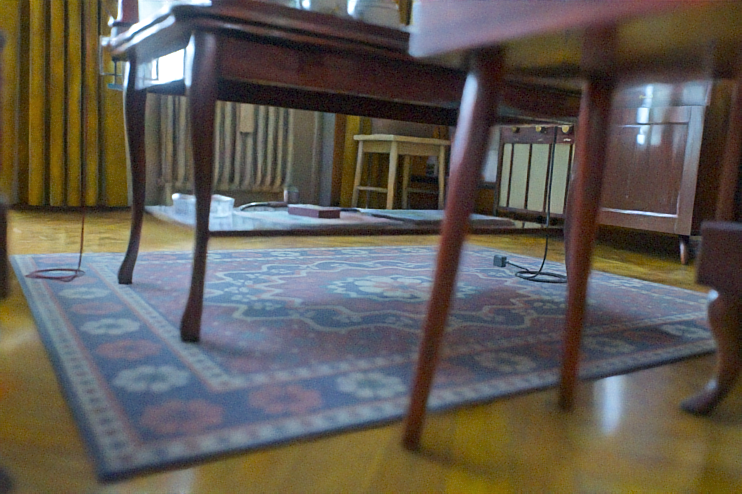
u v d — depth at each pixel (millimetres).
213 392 763
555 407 799
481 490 580
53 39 2579
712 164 2222
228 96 1385
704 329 1260
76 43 2619
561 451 673
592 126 697
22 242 1827
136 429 649
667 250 2725
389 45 1033
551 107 1333
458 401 785
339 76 1046
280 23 924
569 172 2668
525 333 1139
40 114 2598
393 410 743
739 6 370
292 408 730
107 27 2687
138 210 1308
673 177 2260
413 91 1132
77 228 2208
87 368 817
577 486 599
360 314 1203
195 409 709
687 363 1032
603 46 508
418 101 1142
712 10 382
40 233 2030
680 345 1124
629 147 2404
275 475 583
